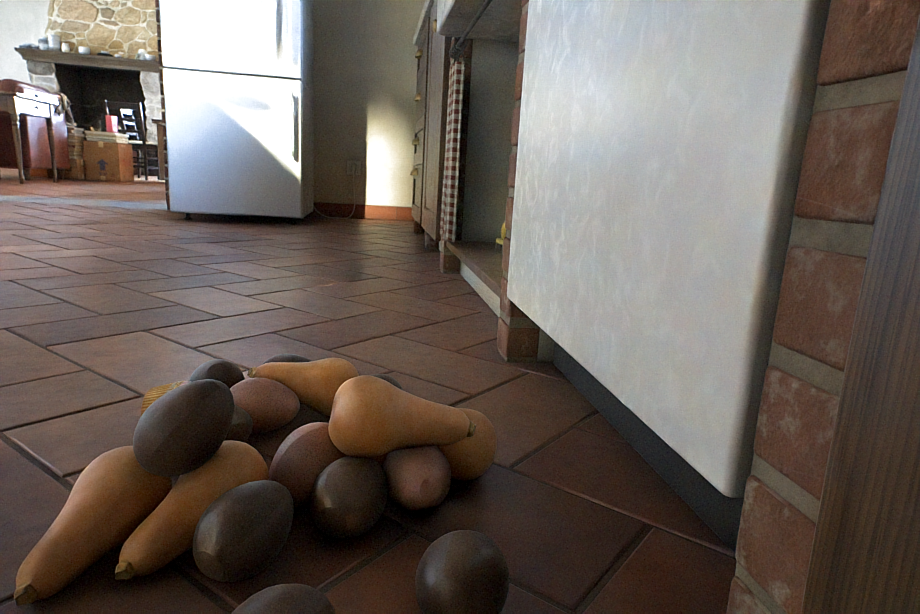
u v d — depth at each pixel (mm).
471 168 1751
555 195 698
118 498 437
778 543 323
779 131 322
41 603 400
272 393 643
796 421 313
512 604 419
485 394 819
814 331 303
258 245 2205
